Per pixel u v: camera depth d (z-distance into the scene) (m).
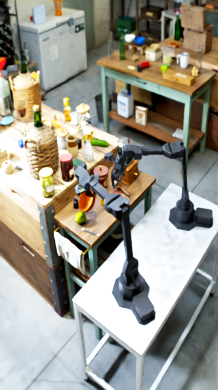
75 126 2.739
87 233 2.021
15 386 2.214
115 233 2.506
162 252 2.047
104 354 2.362
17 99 2.744
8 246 2.808
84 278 2.305
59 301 2.508
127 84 4.443
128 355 2.347
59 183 2.226
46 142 2.128
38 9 5.027
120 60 3.948
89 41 6.816
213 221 2.207
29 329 2.526
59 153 2.481
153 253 2.046
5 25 4.919
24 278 2.842
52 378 2.251
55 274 2.372
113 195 1.705
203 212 2.186
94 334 2.478
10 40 5.315
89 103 5.134
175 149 1.970
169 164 3.924
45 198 2.127
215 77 3.688
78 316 1.892
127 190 2.282
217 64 3.609
